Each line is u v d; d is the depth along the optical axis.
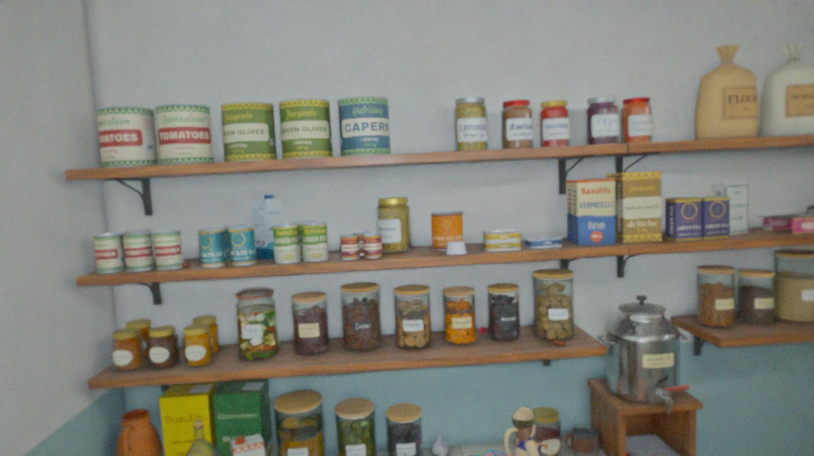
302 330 1.626
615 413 1.671
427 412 1.865
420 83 1.764
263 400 1.718
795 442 1.951
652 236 1.637
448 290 1.682
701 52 1.805
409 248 1.685
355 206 1.789
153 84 1.719
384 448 1.868
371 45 1.745
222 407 1.679
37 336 1.366
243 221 1.773
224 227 1.642
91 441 1.584
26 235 1.345
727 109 1.606
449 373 1.856
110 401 1.707
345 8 1.730
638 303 1.740
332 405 1.844
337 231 1.793
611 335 1.706
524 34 1.768
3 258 1.258
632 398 1.660
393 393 1.852
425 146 1.783
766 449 1.947
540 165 1.810
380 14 1.737
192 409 1.678
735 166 1.847
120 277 1.490
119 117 1.510
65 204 1.521
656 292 1.872
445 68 1.764
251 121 1.537
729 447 1.938
